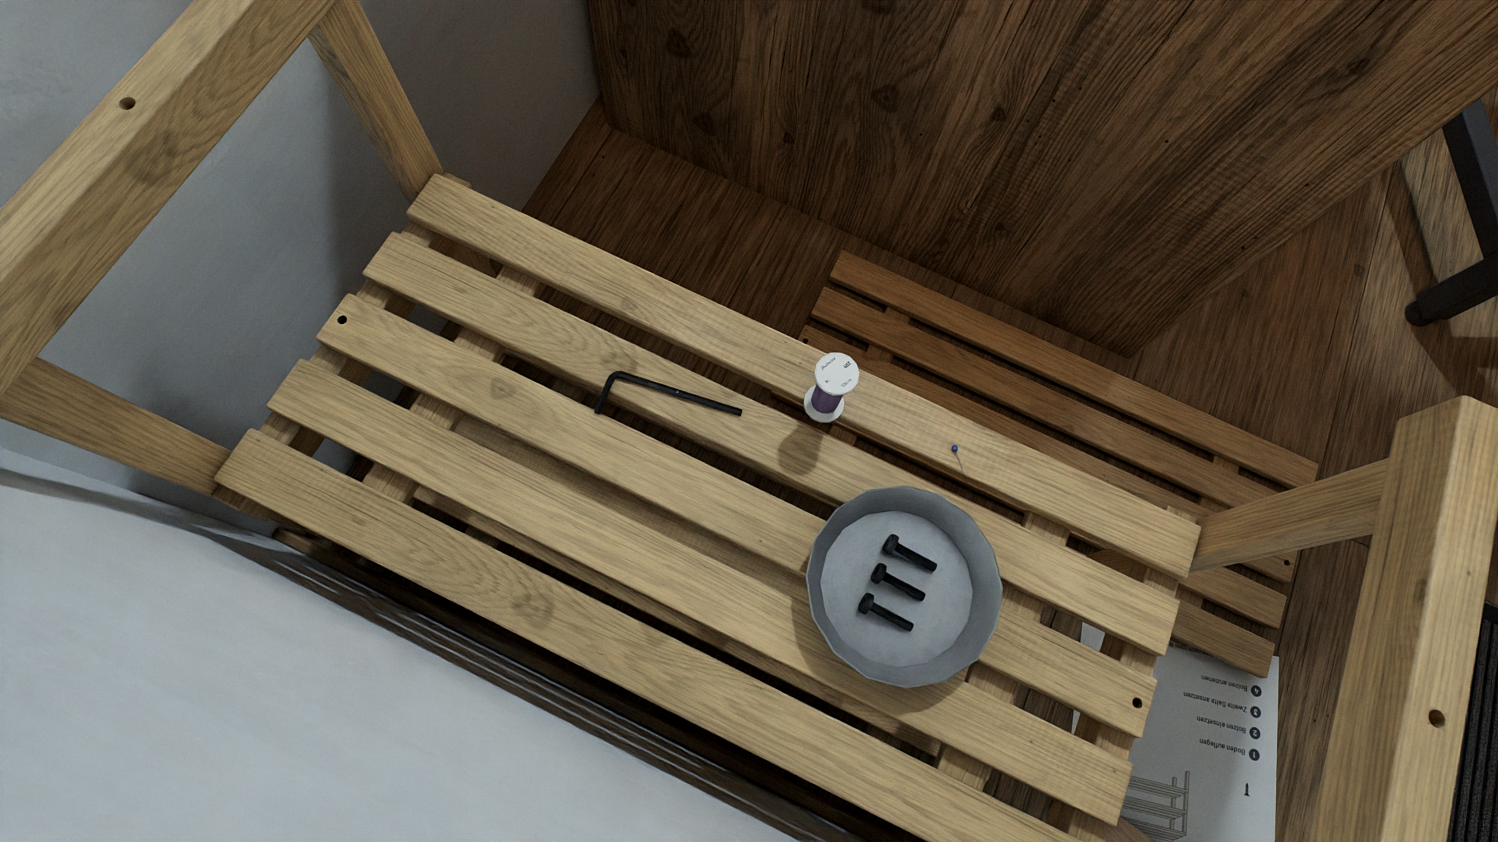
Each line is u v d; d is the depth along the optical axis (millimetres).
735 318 545
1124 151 670
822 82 754
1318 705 821
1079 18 584
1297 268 983
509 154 852
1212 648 807
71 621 212
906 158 795
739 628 482
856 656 473
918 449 525
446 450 503
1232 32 543
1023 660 488
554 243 553
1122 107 634
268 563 546
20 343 319
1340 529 410
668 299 546
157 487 589
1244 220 678
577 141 968
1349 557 873
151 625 247
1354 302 974
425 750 262
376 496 491
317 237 631
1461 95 514
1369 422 925
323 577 632
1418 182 1037
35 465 460
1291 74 551
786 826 527
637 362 530
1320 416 923
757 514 504
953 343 919
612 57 858
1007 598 511
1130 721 481
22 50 383
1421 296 950
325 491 490
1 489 341
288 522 590
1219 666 826
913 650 483
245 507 498
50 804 121
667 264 925
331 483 492
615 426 516
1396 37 501
